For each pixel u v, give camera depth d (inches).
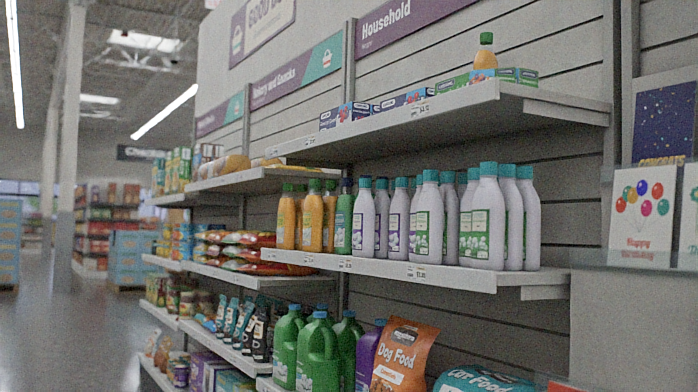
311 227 72.43
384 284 79.87
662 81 44.89
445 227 52.40
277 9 125.49
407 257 58.68
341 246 69.66
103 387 147.37
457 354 65.78
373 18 85.84
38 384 147.36
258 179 95.08
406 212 58.83
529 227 46.56
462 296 65.62
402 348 57.82
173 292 139.90
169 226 148.74
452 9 69.51
